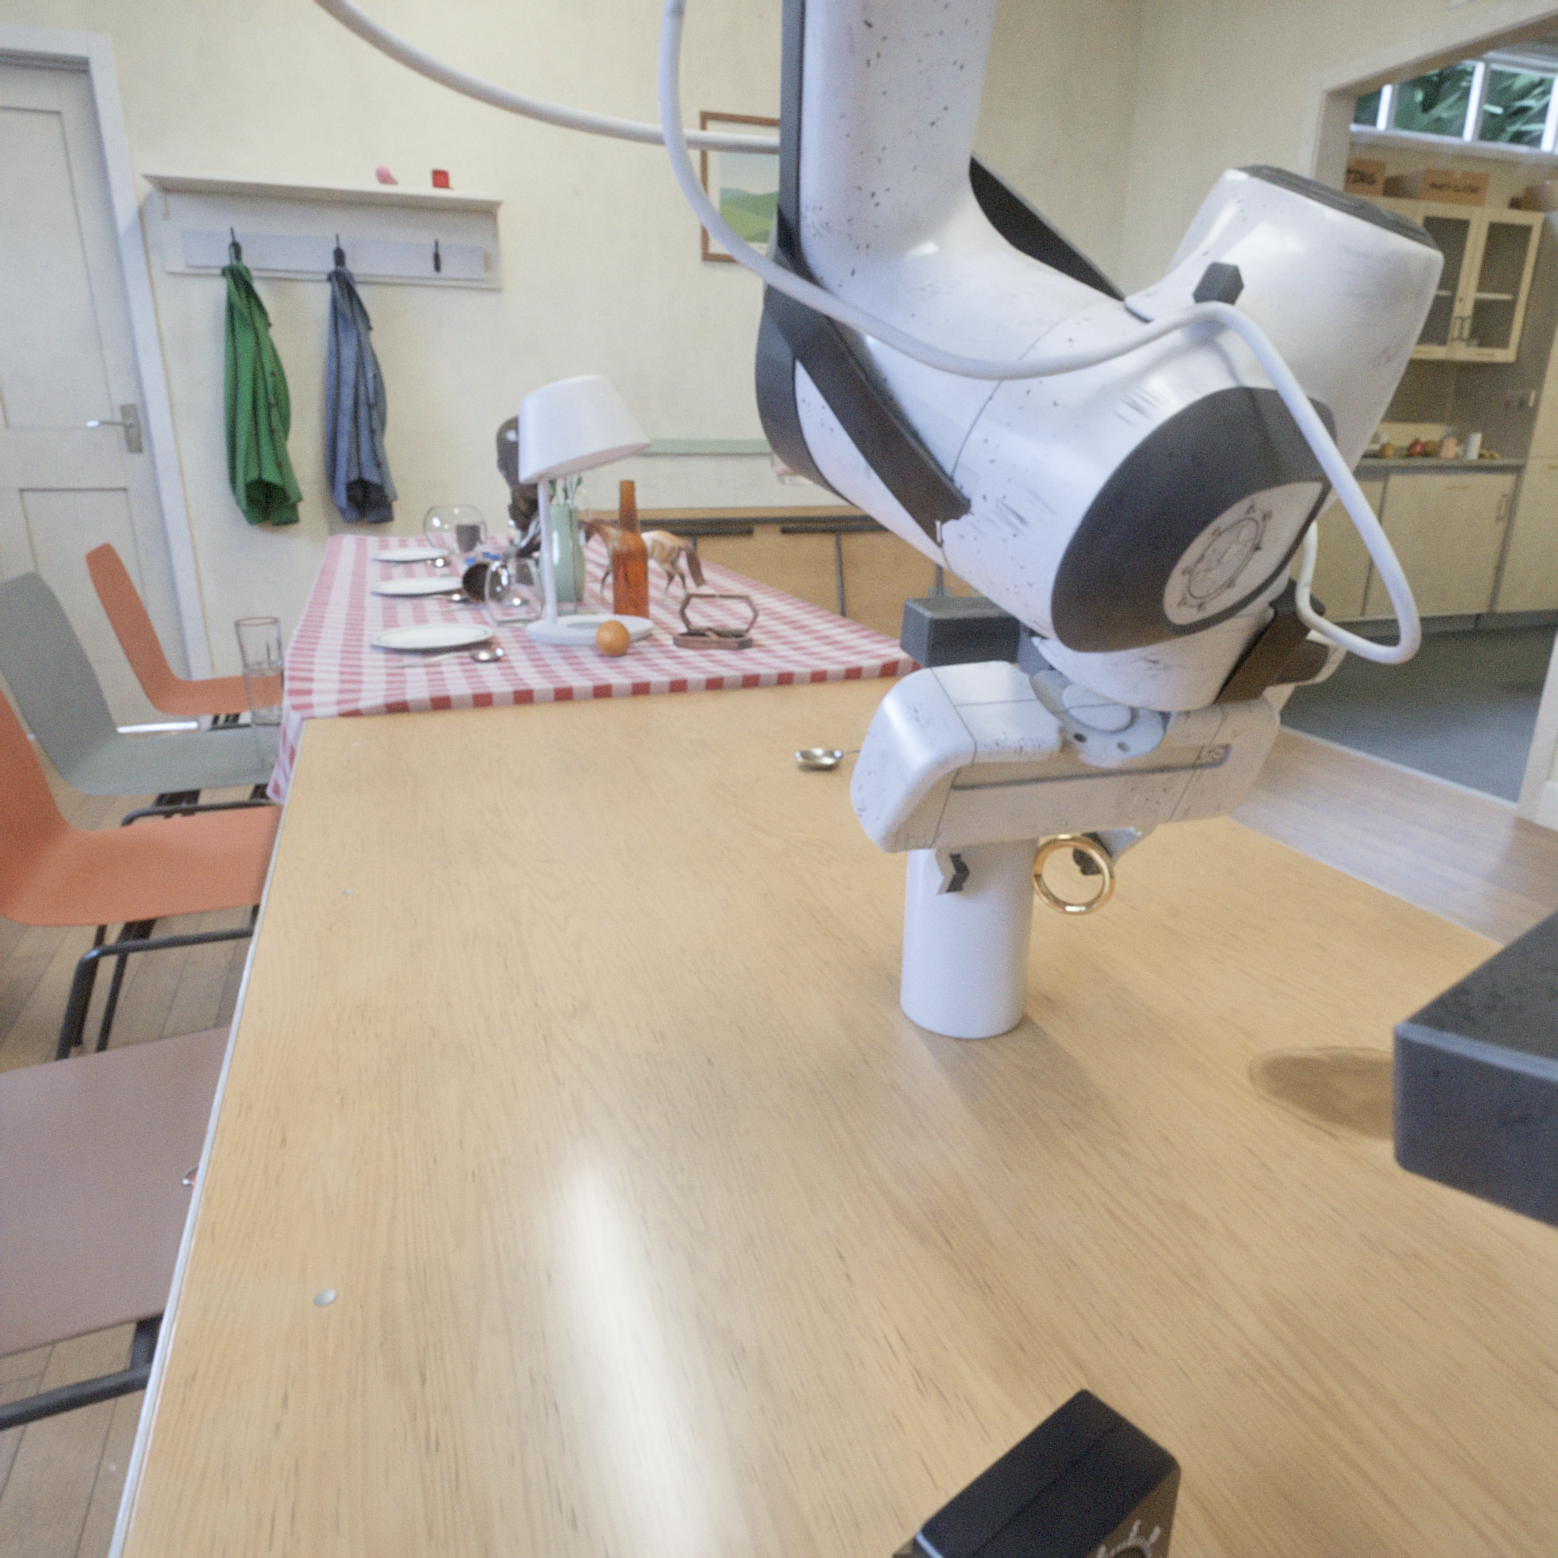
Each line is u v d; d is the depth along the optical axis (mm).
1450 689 4578
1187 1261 424
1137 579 303
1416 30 3136
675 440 4043
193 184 3229
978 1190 463
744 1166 476
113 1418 1180
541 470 1551
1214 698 433
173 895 1426
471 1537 317
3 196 3267
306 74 3354
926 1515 324
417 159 3518
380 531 3811
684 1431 351
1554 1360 380
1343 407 340
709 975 642
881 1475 337
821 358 339
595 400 1504
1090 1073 547
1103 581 304
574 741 1113
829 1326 392
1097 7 4113
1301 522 339
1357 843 2858
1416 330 339
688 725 1176
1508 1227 444
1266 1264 423
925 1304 402
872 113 292
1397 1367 377
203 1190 461
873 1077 542
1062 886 771
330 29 3340
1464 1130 161
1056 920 718
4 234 3294
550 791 961
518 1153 484
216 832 1646
